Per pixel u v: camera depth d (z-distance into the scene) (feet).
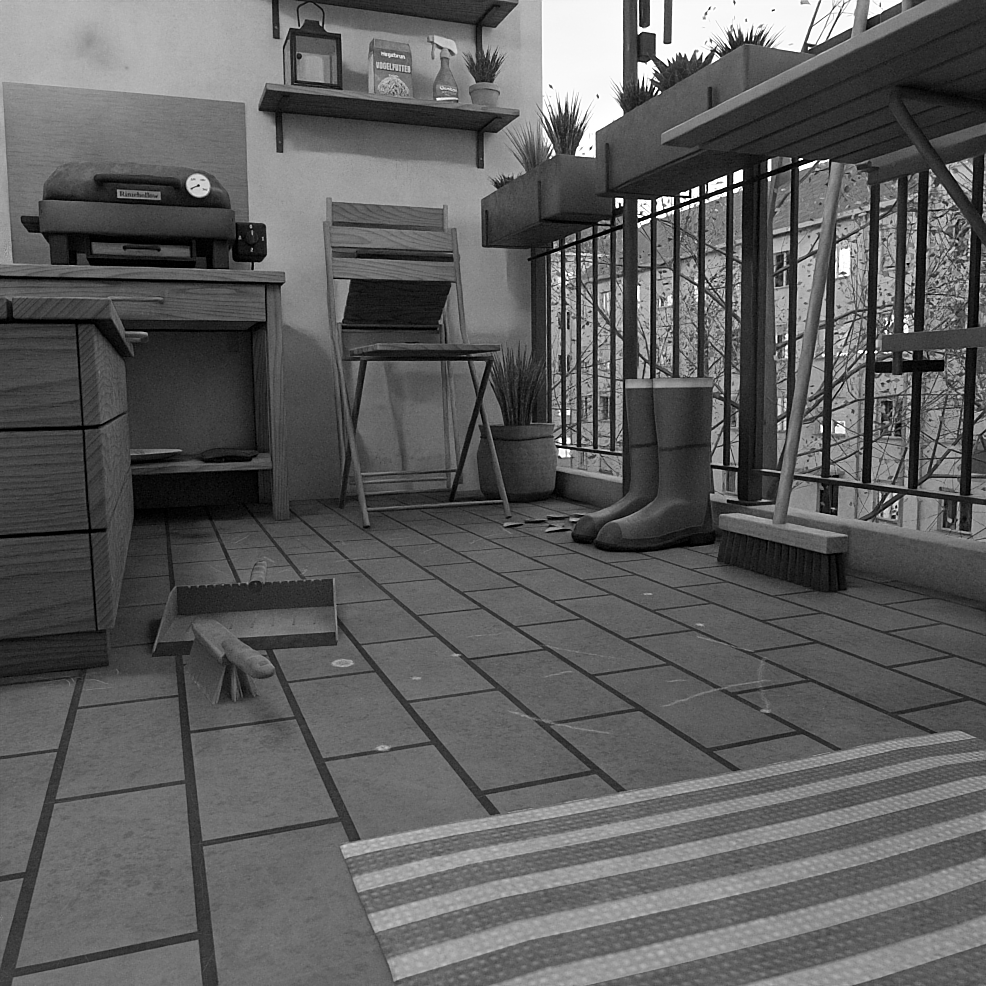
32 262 8.084
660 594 4.789
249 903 1.923
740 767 2.588
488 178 9.602
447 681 3.401
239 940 1.790
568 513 7.965
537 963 1.680
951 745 2.694
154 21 8.247
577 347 8.944
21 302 3.318
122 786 2.508
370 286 8.675
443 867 2.039
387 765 2.639
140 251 7.141
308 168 8.905
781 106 3.836
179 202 7.092
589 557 5.871
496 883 1.962
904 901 1.860
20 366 3.368
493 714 3.047
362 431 9.391
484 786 2.490
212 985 1.650
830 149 4.565
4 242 7.994
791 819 2.231
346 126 8.996
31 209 8.034
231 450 8.194
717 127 4.145
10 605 3.442
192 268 7.221
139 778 2.560
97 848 2.160
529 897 1.904
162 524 7.611
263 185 8.765
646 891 1.918
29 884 1.997
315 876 2.031
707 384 6.078
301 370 9.093
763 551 5.249
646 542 6.049
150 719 3.030
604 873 1.996
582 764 2.628
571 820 2.264
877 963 1.660
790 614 4.325
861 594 4.715
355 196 9.105
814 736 2.807
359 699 3.212
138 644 3.948
